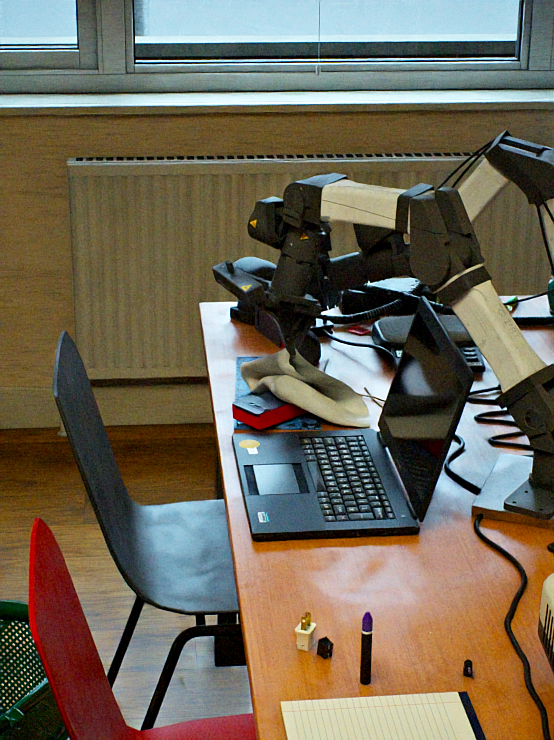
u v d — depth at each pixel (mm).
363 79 4070
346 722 1636
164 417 4218
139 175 3880
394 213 2172
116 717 2054
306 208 2266
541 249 4058
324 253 2510
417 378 2205
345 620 1848
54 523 3662
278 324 2351
